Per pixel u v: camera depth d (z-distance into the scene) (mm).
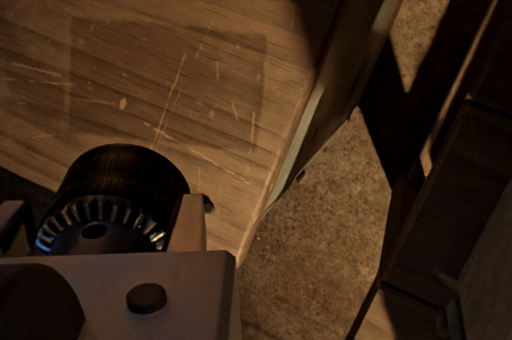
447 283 479
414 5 1191
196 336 85
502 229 398
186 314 90
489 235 423
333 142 1288
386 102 1243
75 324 85
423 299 488
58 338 79
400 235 500
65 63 431
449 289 480
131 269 102
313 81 404
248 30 394
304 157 619
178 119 419
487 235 429
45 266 77
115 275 100
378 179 1281
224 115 411
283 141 406
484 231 442
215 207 427
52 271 78
